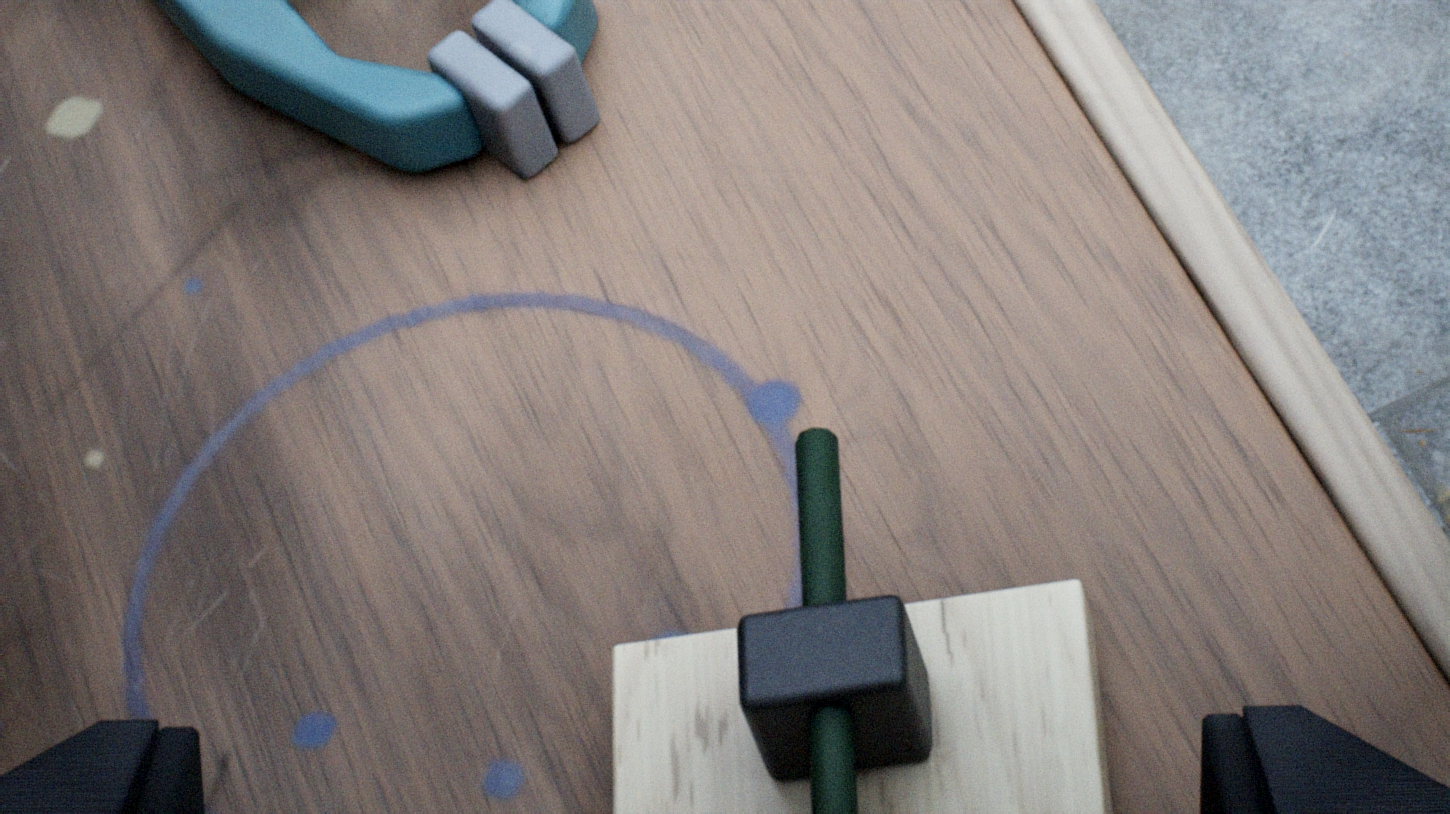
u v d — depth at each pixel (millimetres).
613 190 646
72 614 613
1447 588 562
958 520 588
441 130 647
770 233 633
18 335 654
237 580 610
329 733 587
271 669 598
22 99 691
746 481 601
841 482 597
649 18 670
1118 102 636
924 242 625
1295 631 562
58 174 677
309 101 657
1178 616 568
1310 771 178
